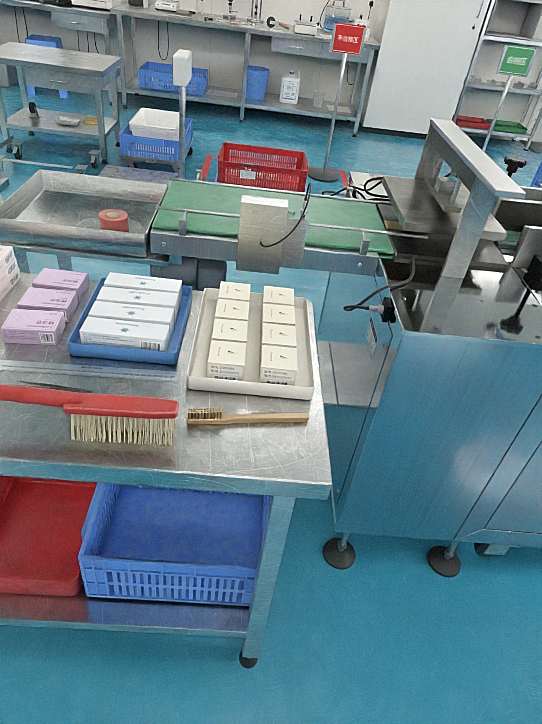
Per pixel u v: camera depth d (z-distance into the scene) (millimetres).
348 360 1420
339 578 1466
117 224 1214
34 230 1167
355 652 1316
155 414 742
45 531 1281
